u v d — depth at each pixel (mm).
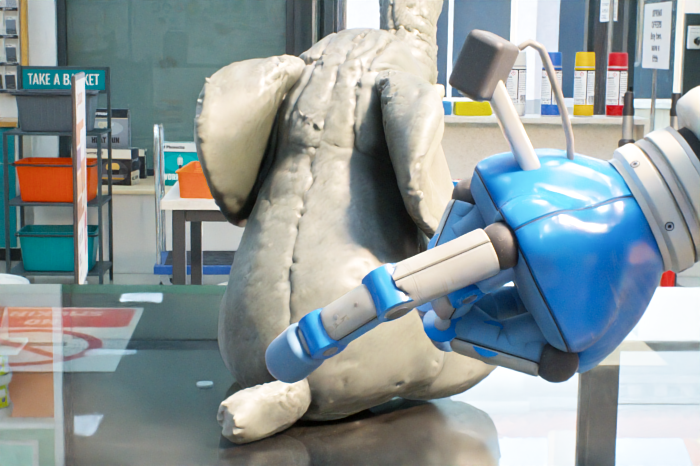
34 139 7560
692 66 6885
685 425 750
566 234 511
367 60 734
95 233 6446
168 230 6916
